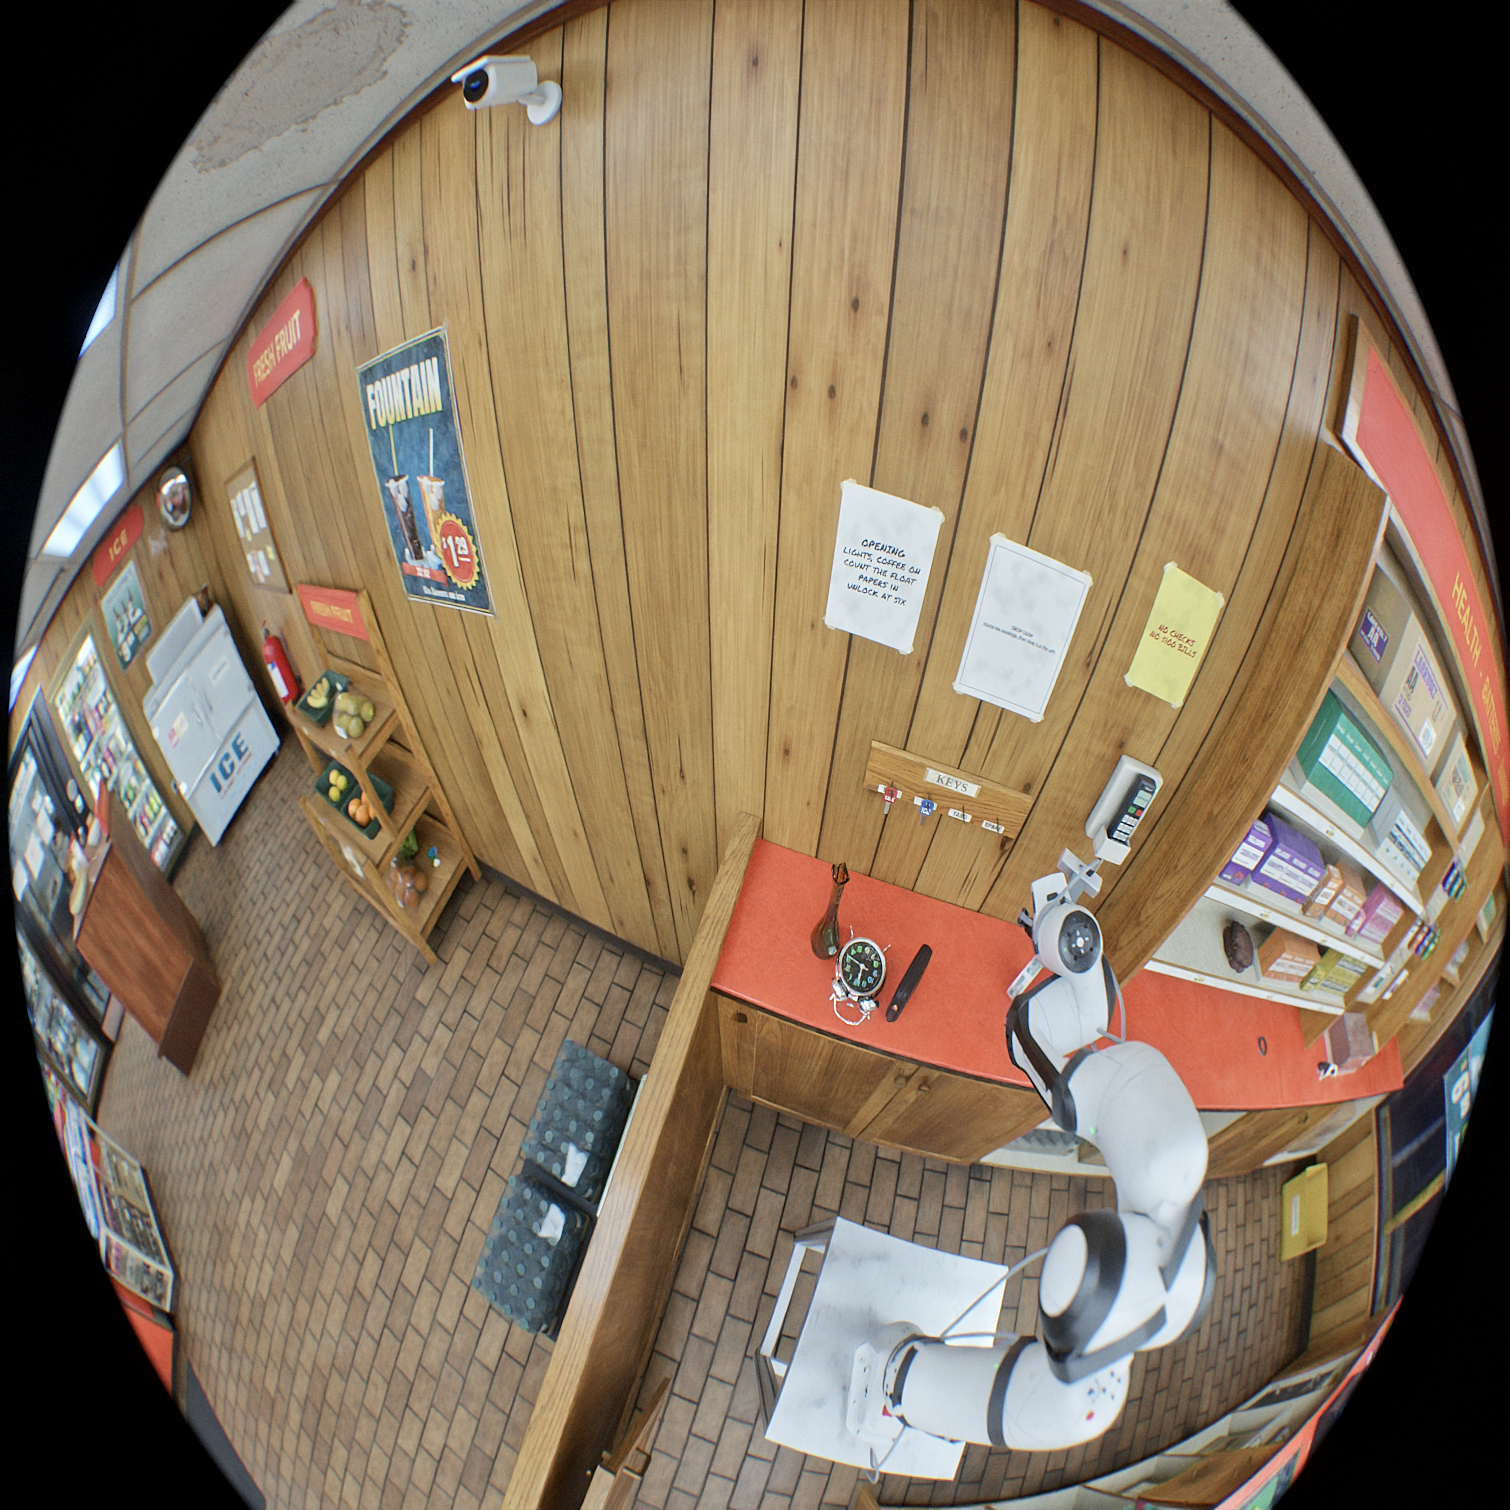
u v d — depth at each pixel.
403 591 1.146
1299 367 0.219
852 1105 1.276
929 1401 0.340
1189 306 0.303
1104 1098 0.368
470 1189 1.314
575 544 0.885
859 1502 0.749
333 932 1.800
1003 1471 0.733
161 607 1.240
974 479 0.596
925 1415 0.333
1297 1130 0.754
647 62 0.330
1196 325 0.312
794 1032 1.065
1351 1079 0.543
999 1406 0.256
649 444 0.723
